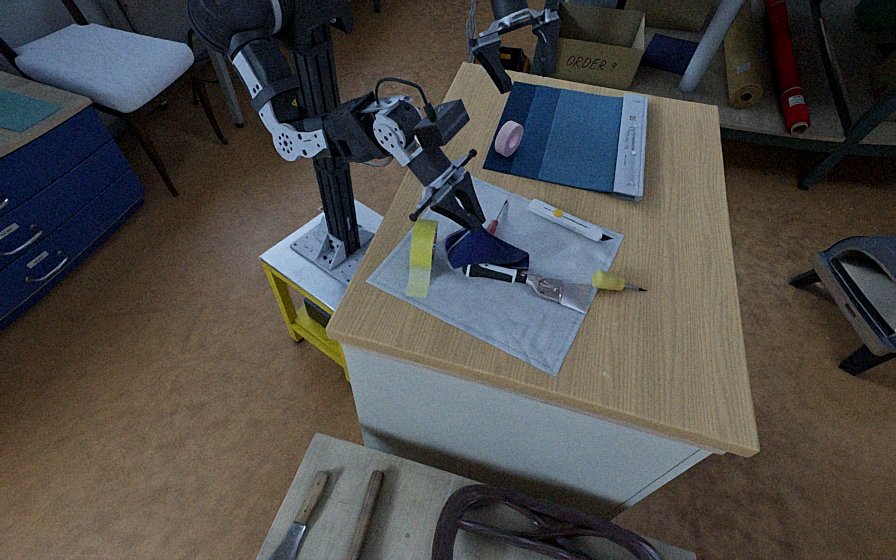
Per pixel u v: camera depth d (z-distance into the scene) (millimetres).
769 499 1514
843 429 1670
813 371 1799
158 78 1938
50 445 1512
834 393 1749
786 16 2755
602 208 950
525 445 900
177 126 2509
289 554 864
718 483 1531
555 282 813
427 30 3300
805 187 2425
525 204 947
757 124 2276
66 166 1737
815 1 3001
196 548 1354
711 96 2414
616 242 893
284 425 1571
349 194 1250
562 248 877
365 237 1412
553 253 869
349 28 933
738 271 2083
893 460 1622
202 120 2552
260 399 1622
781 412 1692
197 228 2084
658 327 780
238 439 1538
